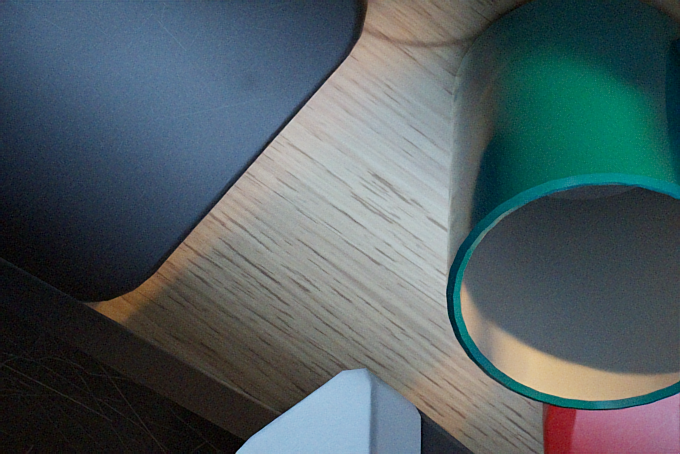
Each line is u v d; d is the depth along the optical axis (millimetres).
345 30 583
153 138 608
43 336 500
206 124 604
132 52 590
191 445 506
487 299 562
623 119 525
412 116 613
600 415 655
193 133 606
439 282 650
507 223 599
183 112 602
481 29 594
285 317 662
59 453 476
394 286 652
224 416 523
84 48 590
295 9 579
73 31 587
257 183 631
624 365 558
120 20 584
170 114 602
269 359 673
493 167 528
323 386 150
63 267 638
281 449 148
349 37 584
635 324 570
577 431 660
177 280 655
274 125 603
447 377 674
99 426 490
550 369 556
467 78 581
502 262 582
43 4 582
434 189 629
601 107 529
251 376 677
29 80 598
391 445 141
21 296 507
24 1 582
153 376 517
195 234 643
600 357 562
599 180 505
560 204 618
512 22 579
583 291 585
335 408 146
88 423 489
